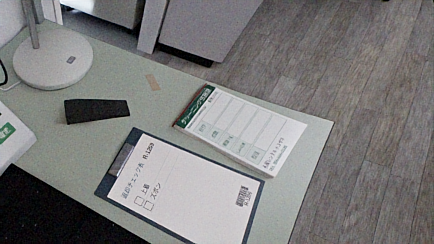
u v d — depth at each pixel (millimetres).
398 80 1408
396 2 1668
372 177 1181
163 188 359
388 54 1492
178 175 367
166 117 421
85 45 488
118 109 426
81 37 500
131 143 398
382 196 1141
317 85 1439
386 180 1172
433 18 1583
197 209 341
